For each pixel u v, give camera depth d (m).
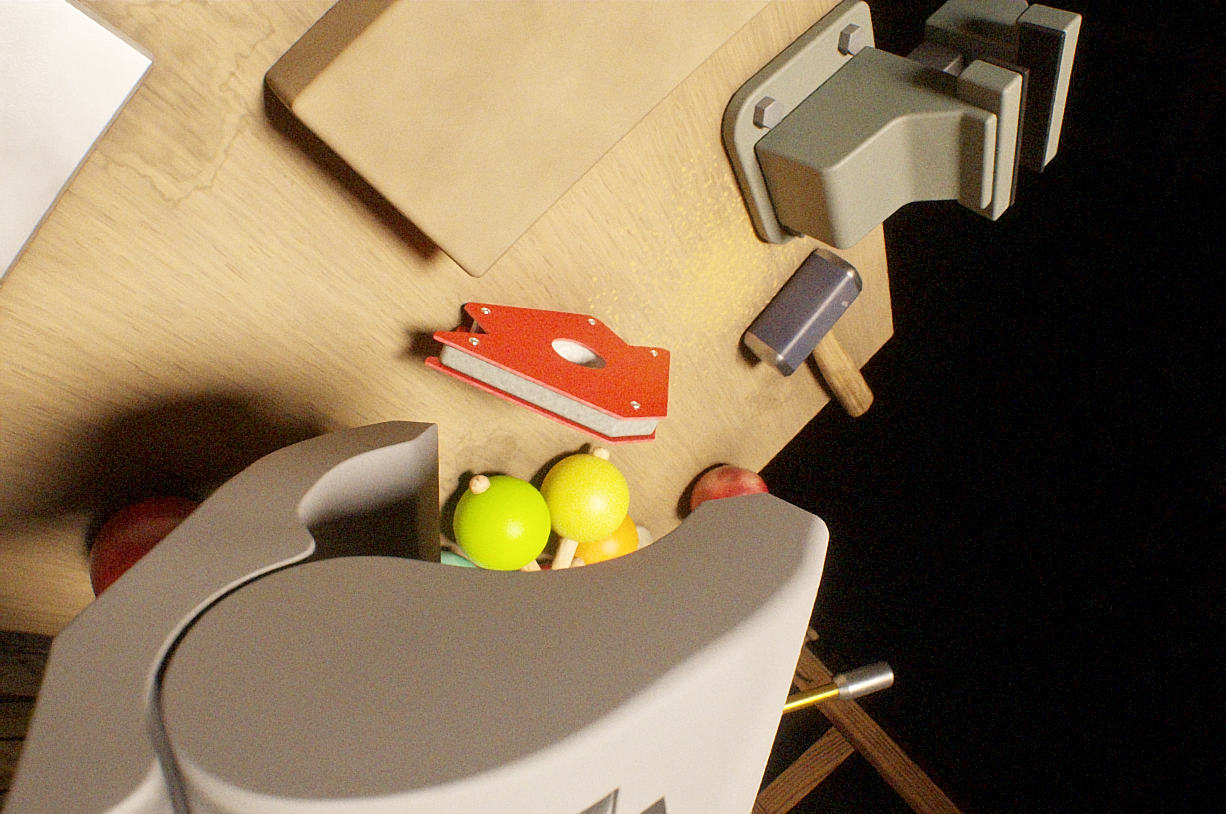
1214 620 2.903
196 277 0.238
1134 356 3.047
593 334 0.362
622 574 0.093
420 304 0.313
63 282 0.208
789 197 0.382
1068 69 0.321
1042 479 3.030
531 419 0.411
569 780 0.064
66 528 0.259
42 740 0.054
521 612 0.083
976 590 3.458
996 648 3.273
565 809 0.065
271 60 0.210
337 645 0.073
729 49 0.329
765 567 0.102
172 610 0.073
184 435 0.272
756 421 0.597
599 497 0.415
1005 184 0.353
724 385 0.526
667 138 0.342
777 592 0.094
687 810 0.088
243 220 0.237
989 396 3.488
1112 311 3.812
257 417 0.291
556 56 0.223
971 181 0.353
